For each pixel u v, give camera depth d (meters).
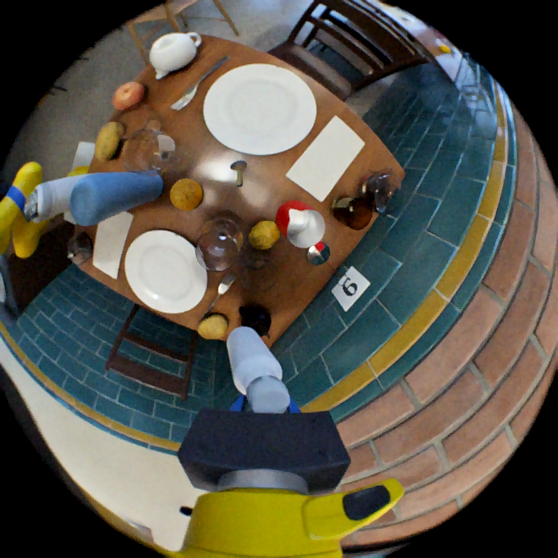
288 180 0.394
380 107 0.695
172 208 0.377
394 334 0.309
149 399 0.663
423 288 0.288
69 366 0.426
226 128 0.297
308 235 0.421
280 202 0.417
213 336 0.507
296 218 0.441
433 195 0.316
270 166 0.371
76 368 0.457
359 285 0.330
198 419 0.121
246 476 0.068
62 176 0.586
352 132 0.337
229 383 0.822
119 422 0.450
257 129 0.314
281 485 0.062
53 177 0.533
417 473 0.106
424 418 0.171
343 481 0.197
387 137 0.554
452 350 0.190
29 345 0.239
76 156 0.292
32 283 0.361
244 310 0.519
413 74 0.426
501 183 0.126
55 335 0.443
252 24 0.338
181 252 0.418
